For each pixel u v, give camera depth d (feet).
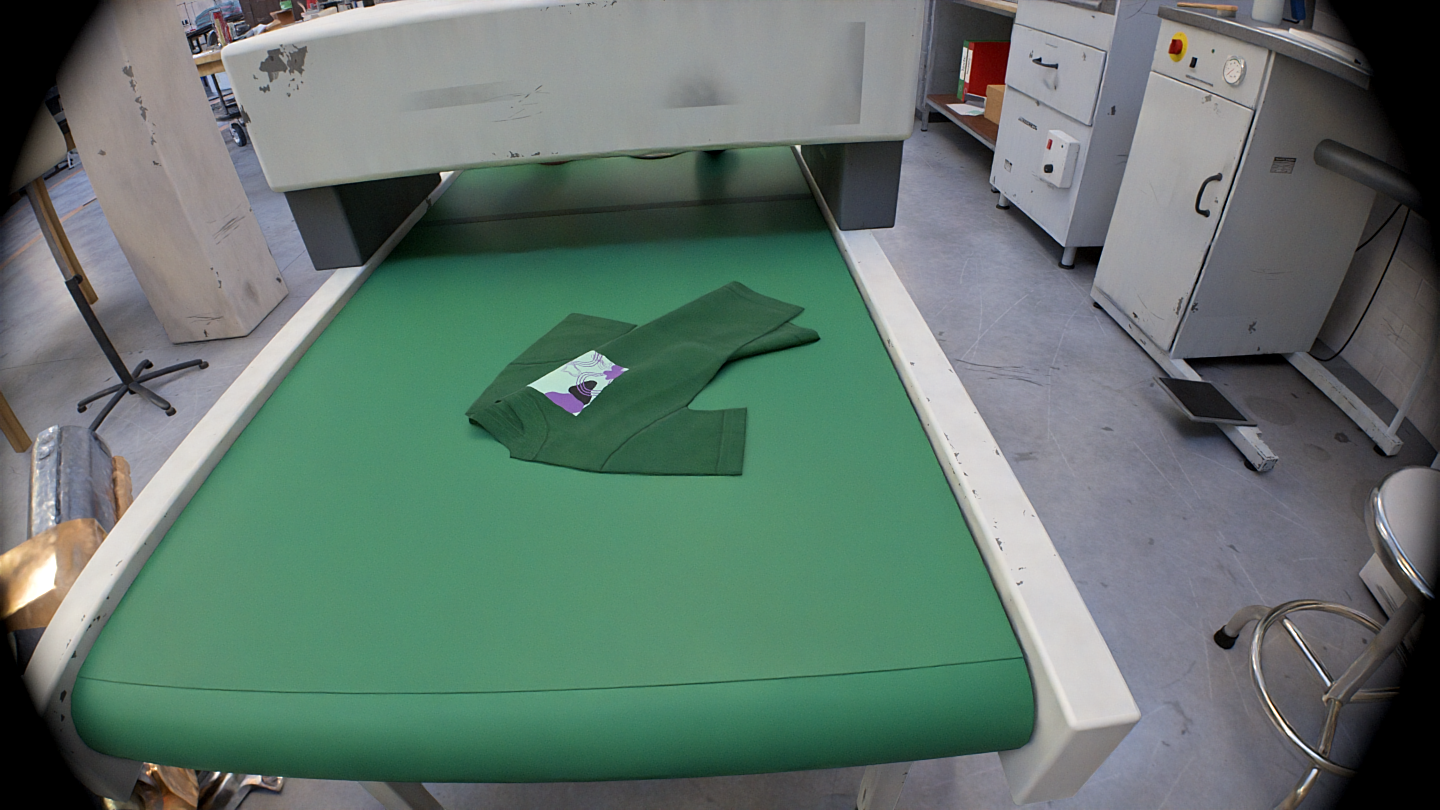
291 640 1.243
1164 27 4.996
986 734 1.107
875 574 1.314
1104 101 6.144
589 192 3.299
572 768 1.116
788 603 1.271
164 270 6.619
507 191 3.400
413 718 1.121
